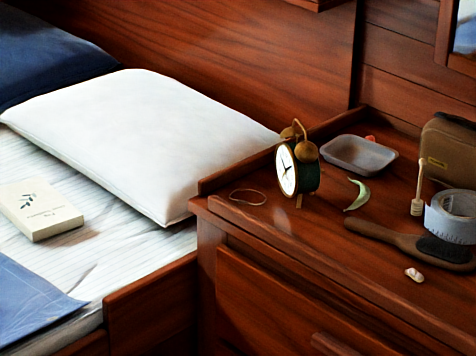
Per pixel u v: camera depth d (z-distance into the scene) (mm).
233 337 2005
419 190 1896
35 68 2586
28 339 1872
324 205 1942
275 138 2308
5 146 2458
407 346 1703
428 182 2018
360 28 2179
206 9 2468
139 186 2137
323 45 2241
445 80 2070
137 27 2680
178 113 2313
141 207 2126
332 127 2166
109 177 2198
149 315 2009
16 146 2458
